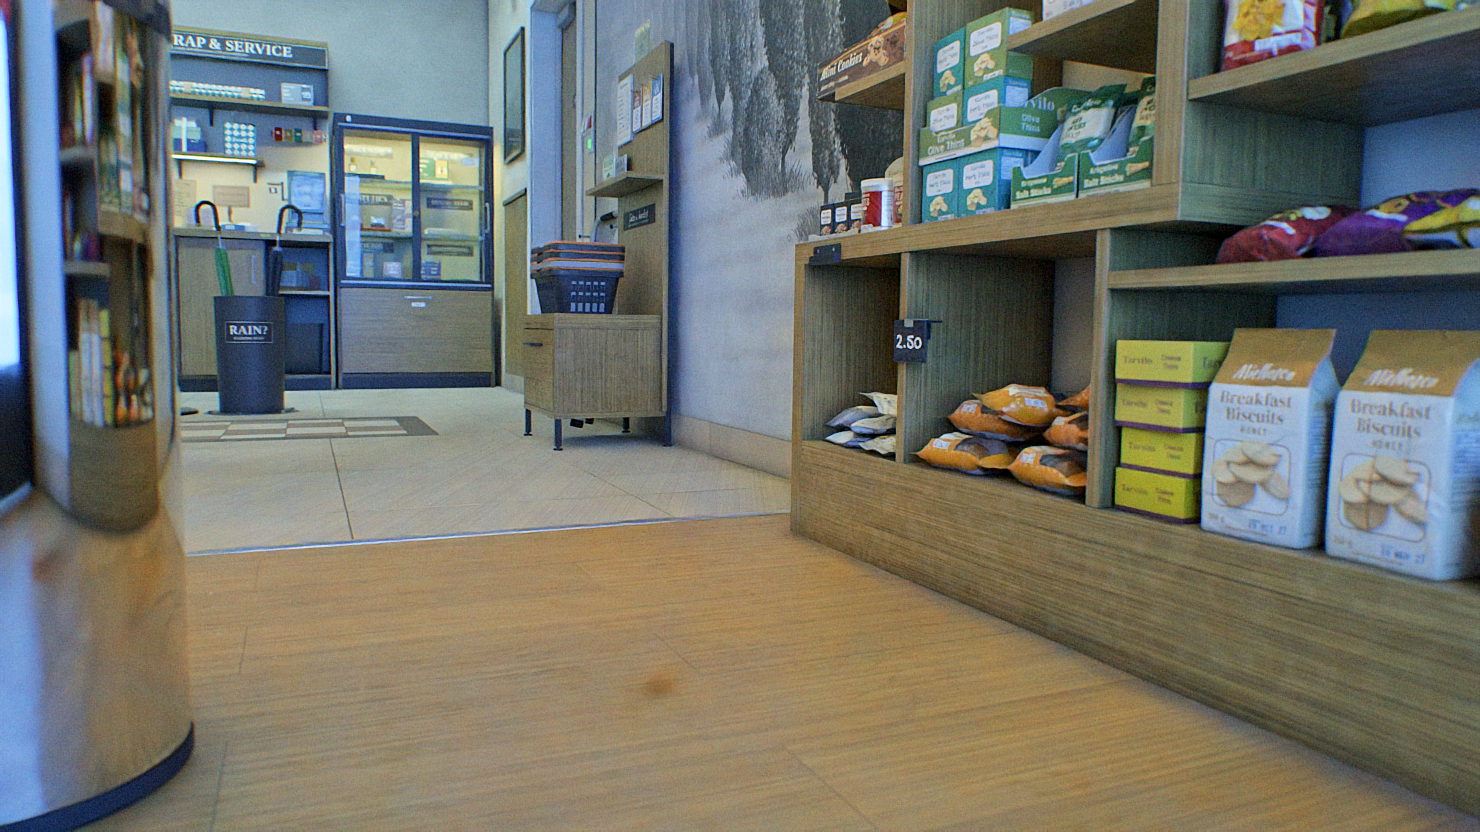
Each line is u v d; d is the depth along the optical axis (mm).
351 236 6156
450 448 3101
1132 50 1282
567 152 5217
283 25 5935
